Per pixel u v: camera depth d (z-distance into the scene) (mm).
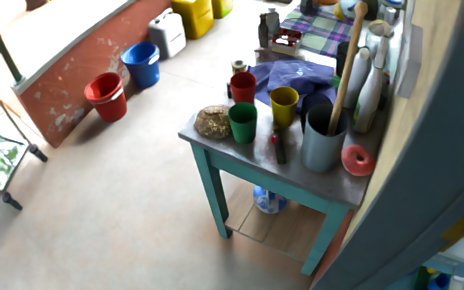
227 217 1312
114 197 1641
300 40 1096
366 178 739
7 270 1304
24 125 2101
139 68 2064
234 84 907
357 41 622
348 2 1357
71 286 1283
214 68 2312
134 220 1543
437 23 354
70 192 1672
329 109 727
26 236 1466
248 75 895
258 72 1030
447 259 628
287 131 859
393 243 520
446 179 343
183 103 2090
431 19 418
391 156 503
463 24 208
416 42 479
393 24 1218
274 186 864
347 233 759
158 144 1873
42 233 1485
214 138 862
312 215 1291
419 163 354
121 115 2028
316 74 992
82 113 2050
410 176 379
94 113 2104
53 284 1281
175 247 1437
